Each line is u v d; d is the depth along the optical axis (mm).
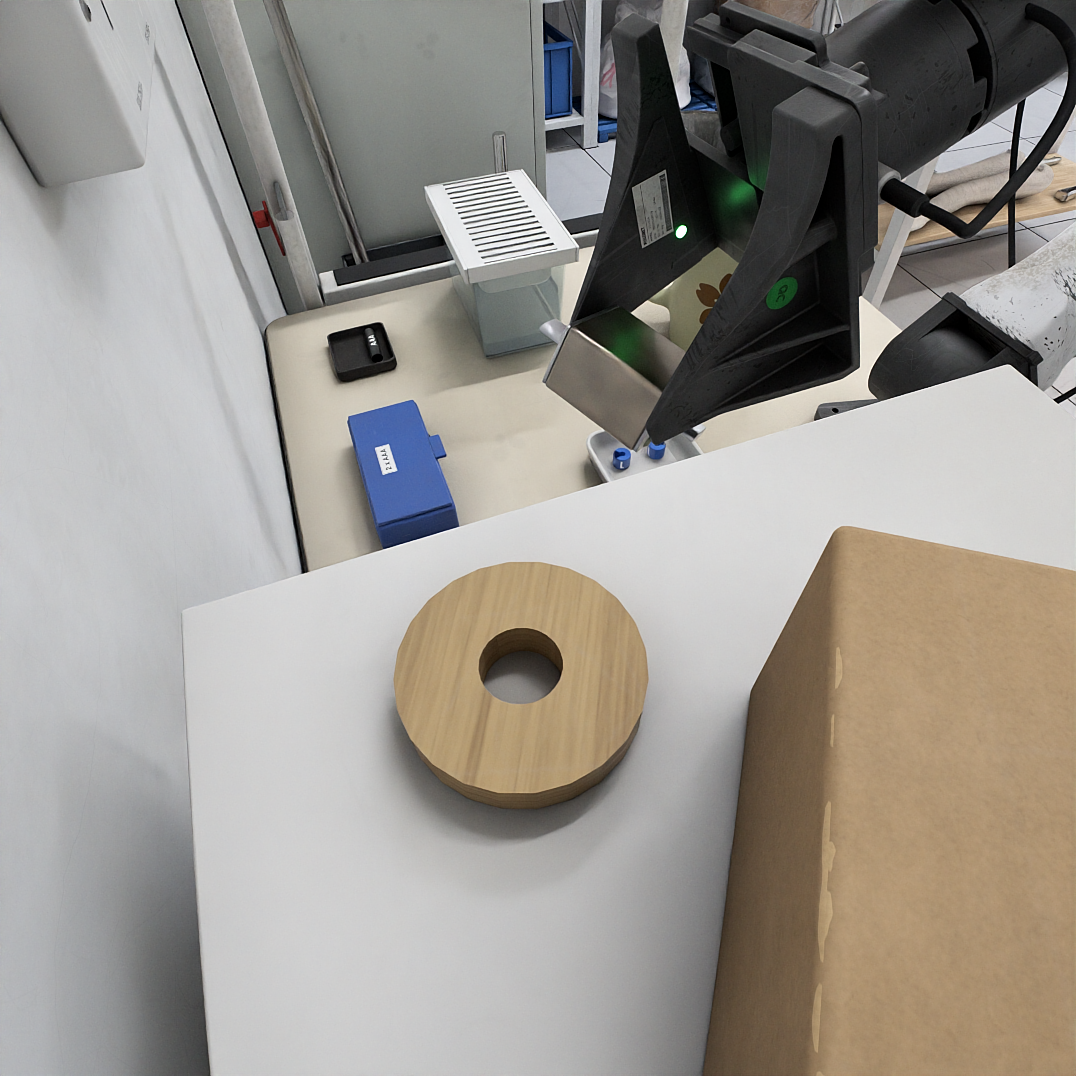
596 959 97
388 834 109
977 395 171
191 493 273
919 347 391
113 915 130
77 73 183
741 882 92
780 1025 60
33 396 163
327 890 104
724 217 275
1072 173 2001
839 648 73
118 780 149
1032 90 224
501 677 126
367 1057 90
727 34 211
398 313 665
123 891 136
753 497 152
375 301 679
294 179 912
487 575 129
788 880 69
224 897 104
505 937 99
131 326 257
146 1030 127
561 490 514
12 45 173
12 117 185
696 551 143
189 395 316
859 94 164
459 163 975
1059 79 3125
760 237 202
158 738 176
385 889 104
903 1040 51
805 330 230
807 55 181
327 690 125
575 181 2472
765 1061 62
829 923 57
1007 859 59
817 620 82
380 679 126
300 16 775
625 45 229
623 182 259
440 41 847
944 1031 51
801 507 149
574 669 117
